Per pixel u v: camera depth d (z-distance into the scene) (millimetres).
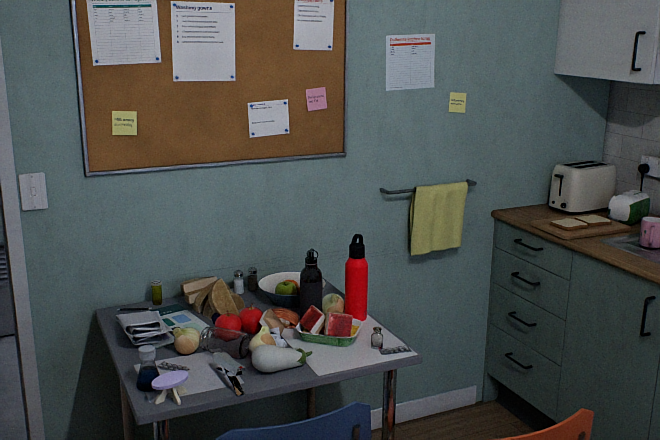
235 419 2809
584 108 3161
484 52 2872
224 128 2489
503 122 2996
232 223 2601
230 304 2347
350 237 2823
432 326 3106
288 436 1632
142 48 2309
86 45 2238
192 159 2469
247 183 2587
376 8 2629
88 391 2531
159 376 1875
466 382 3269
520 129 3042
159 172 2444
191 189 2506
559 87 3074
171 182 2470
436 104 2838
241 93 2484
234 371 1884
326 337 2164
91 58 2254
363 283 2315
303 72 2560
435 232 2901
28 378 2422
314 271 2286
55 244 2359
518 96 2995
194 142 2457
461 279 3109
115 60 2284
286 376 1999
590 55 2846
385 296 2963
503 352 3145
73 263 2399
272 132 2566
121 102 2324
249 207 2614
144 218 2462
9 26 2147
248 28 2438
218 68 2428
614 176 3062
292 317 2300
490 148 3001
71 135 2297
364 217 2828
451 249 3046
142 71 2328
